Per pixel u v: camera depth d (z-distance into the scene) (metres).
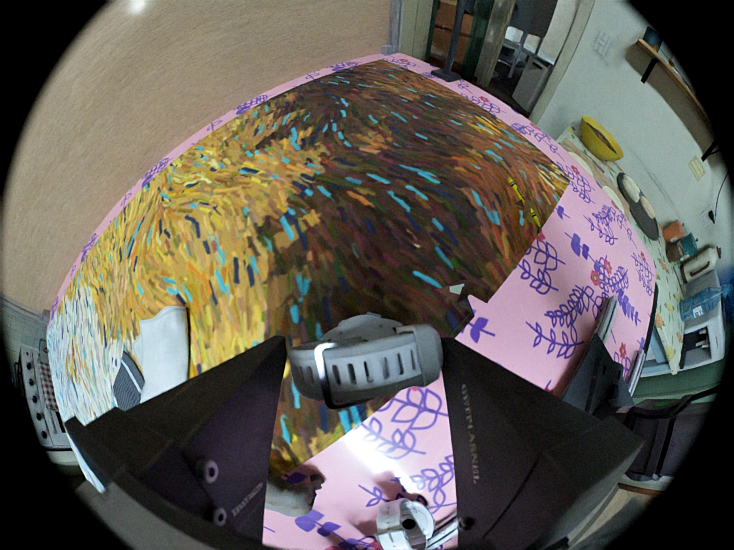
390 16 0.409
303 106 0.394
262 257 0.272
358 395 0.073
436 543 0.126
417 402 0.215
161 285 0.256
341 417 0.208
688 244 0.313
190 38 0.206
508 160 0.343
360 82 0.433
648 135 0.364
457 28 0.323
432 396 0.216
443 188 0.312
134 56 0.145
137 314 0.238
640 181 0.524
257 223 0.290
